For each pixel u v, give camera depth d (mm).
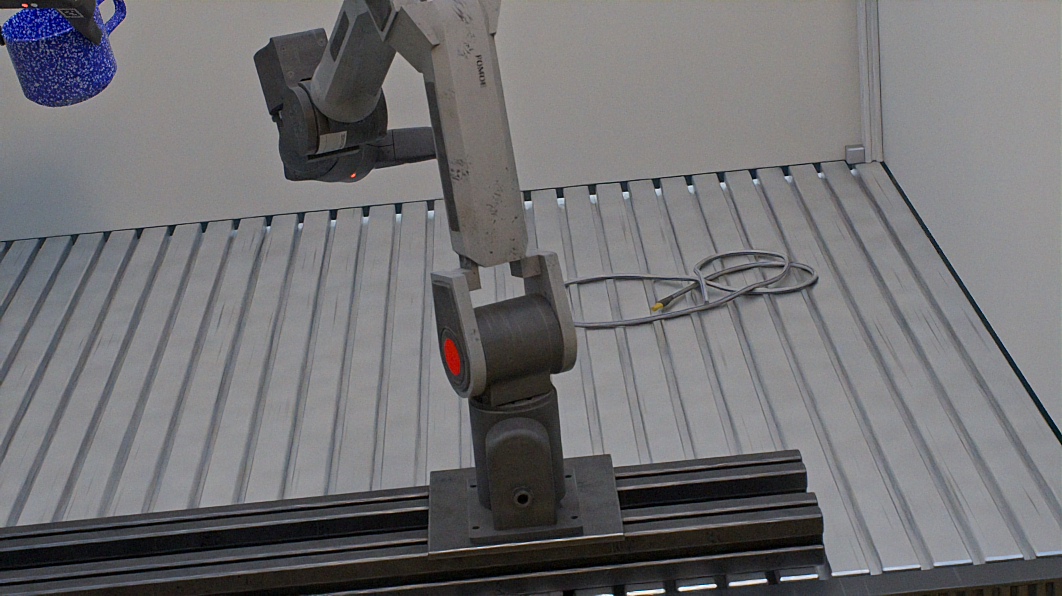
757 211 2326
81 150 2434
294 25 2396
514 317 1532
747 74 2434
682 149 2460
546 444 1525
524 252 1532
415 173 2458
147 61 2403
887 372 1902
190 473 1813
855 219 2273
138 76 2409
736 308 2075
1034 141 1727
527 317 1535
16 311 2237
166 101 2419
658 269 2182
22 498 1819
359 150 1876
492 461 1524
